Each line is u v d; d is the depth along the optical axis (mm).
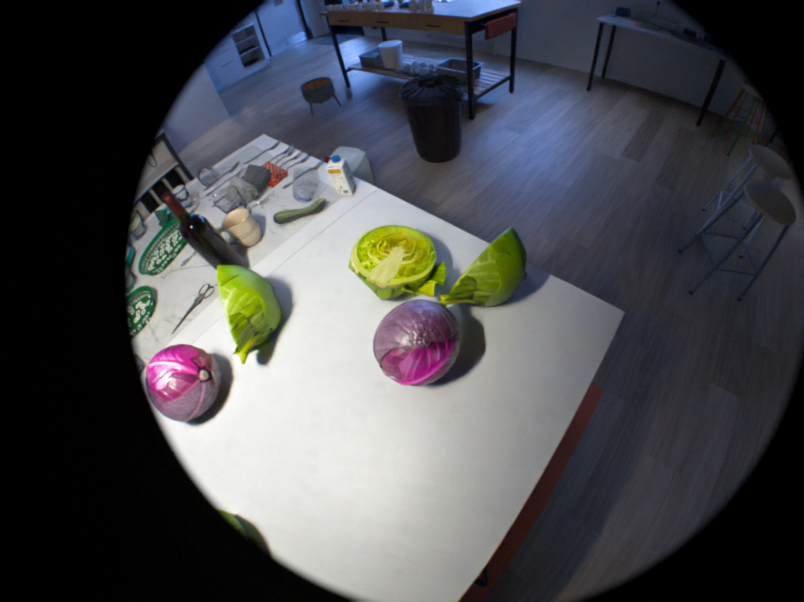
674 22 2596
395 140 2846
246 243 832
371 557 433
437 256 803
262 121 3383
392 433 554
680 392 1391
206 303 746
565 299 708
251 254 842
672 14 2625
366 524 464
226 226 804
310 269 797
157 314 730
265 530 448
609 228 2049
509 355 635
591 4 3082
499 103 3212
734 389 1369
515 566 1034
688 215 2100
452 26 2365
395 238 714
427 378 523
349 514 474
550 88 3421
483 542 446
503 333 665
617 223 2074
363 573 417
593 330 659
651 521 1082
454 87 2165
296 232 885
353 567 422
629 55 3269
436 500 486
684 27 2652
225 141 3180
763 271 1779
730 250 1430
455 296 592
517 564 1038
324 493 493
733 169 2435
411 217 896
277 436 552
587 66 3664
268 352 659
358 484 503
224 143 3152
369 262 651
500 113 3071
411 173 2515
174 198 577
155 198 1947
